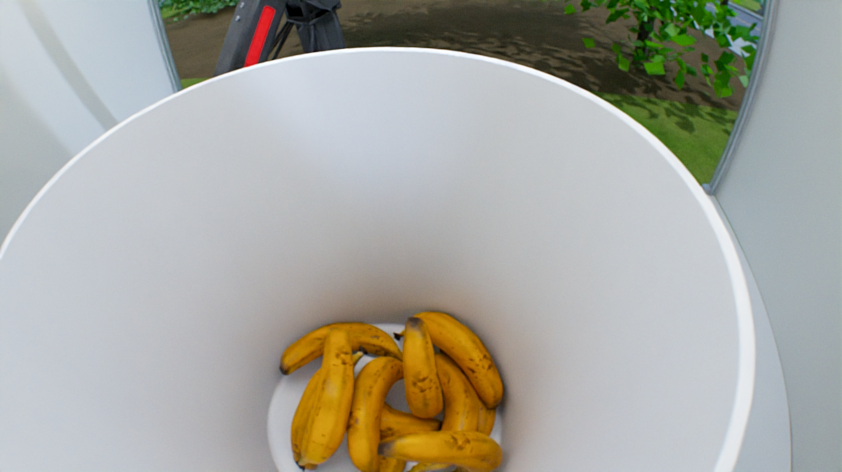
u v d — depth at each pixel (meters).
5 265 0.080
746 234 0.396
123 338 0.152
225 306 0.268
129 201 0.182
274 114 0.249
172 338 0.202
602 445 0.086
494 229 0.257
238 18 0.386
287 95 0.246
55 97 0.454
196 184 0.230
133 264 0.181
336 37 0.493
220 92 0.223
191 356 0.217
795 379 0.155
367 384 0.263
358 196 0.302
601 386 0.122
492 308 0.295
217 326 0.258
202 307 0.243
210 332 0.248
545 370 0.209
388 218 0.313
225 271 0.266
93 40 0.522
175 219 0.219
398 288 0.368
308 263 0.330
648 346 0.096
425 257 0.327
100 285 0.148
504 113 0.210
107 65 0.569
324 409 0.223
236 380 0.269
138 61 0.652
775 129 0.340
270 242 0.296
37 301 0.093
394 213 0.308
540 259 0.220
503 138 0.218
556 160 0.187
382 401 0.258
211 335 0.249
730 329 0.052
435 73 0.228
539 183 0.205
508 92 0.201
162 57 0.718
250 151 0.253
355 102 0.255
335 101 0.255
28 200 0.400
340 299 0.374
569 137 0.173
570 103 0.167
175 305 0.214
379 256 0.343
